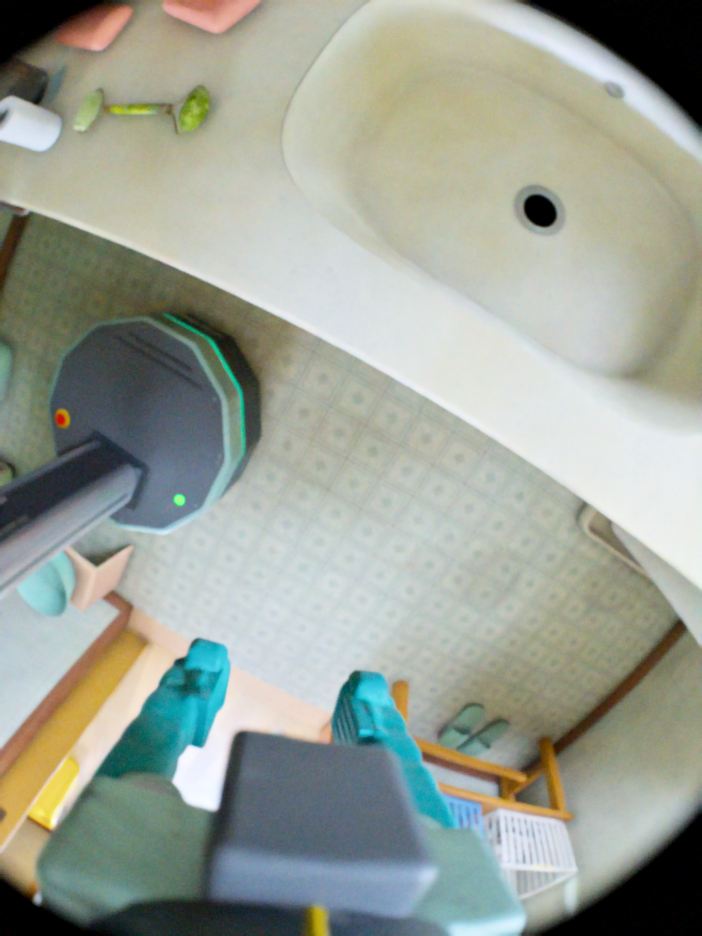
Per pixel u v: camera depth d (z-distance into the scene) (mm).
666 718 960
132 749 99
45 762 915
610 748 1113
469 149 383
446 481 1162
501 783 1417
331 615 1352
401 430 1142
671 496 327
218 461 968
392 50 301
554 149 360
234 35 264
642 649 1207
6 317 1243
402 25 270
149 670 1598
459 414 347
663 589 747
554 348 423
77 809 57
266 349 1138
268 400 1179
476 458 1128
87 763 2047
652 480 327
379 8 241
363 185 408
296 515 1267
